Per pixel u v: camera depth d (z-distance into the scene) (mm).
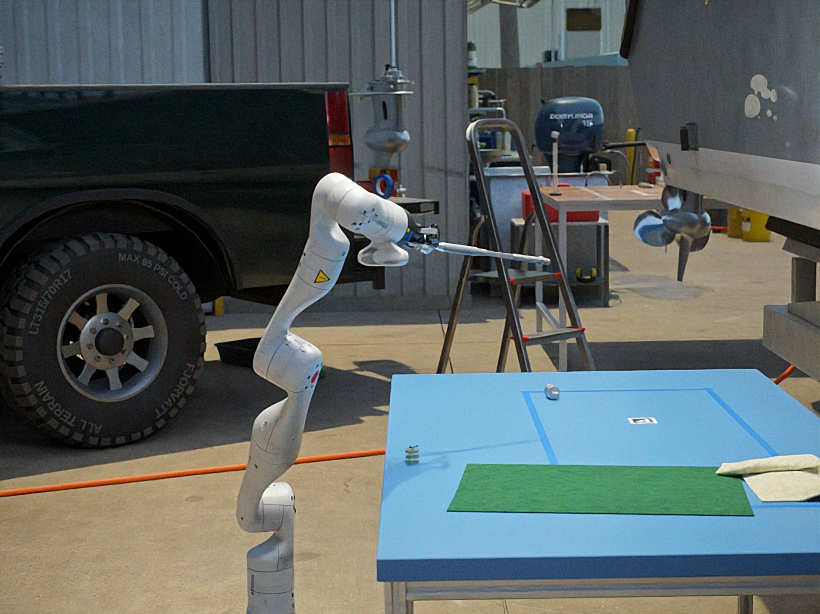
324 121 6559
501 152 12018
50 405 5954
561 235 7507
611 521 2323
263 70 9876
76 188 5933
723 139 4778
